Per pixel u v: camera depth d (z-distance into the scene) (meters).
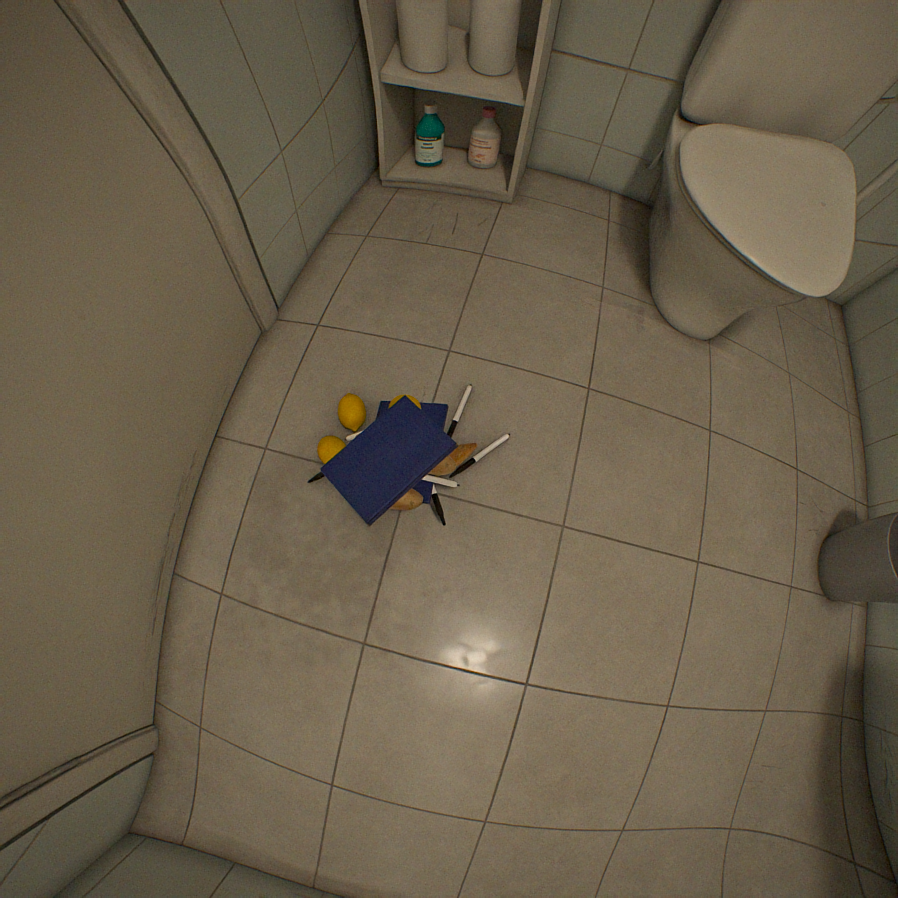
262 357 0.943
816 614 0.896
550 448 0.936
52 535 0.432
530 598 0.867
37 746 0.482
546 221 1.092
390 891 0.697
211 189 0.505
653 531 0.912
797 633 0.882
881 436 0.962
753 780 0.792
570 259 1.061
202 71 0.455
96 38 0.379
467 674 0.828
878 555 0.694
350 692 0.804
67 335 0.388
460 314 0.995
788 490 0.962
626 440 0.953
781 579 0.909
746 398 1.009
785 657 0.867
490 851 0.739
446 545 0.879
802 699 0.843
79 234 0.376
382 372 0.950
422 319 0.986
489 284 1.021
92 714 0.549
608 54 0.761
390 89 0.777
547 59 0.748
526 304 1.014
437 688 0.818
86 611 0.515
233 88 0.493
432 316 0.990
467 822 0.755
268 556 0.850
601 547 0.898
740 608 0.888
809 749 0.814
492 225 1.073
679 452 0.957
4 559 0.388
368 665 0.819
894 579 0.665
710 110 0.695
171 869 0.633
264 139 0.569
